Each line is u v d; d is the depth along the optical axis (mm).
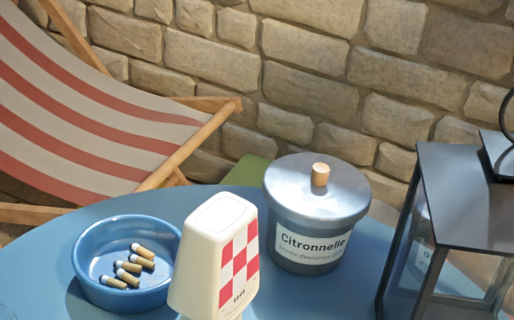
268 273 706
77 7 1869
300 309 670
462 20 1447
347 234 685
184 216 765
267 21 1645
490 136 516
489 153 500
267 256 726
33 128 1538
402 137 1638
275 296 680
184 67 1817
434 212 500
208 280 522
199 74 1807
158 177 1394
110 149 1529
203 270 521
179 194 796
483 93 1500
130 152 1519
